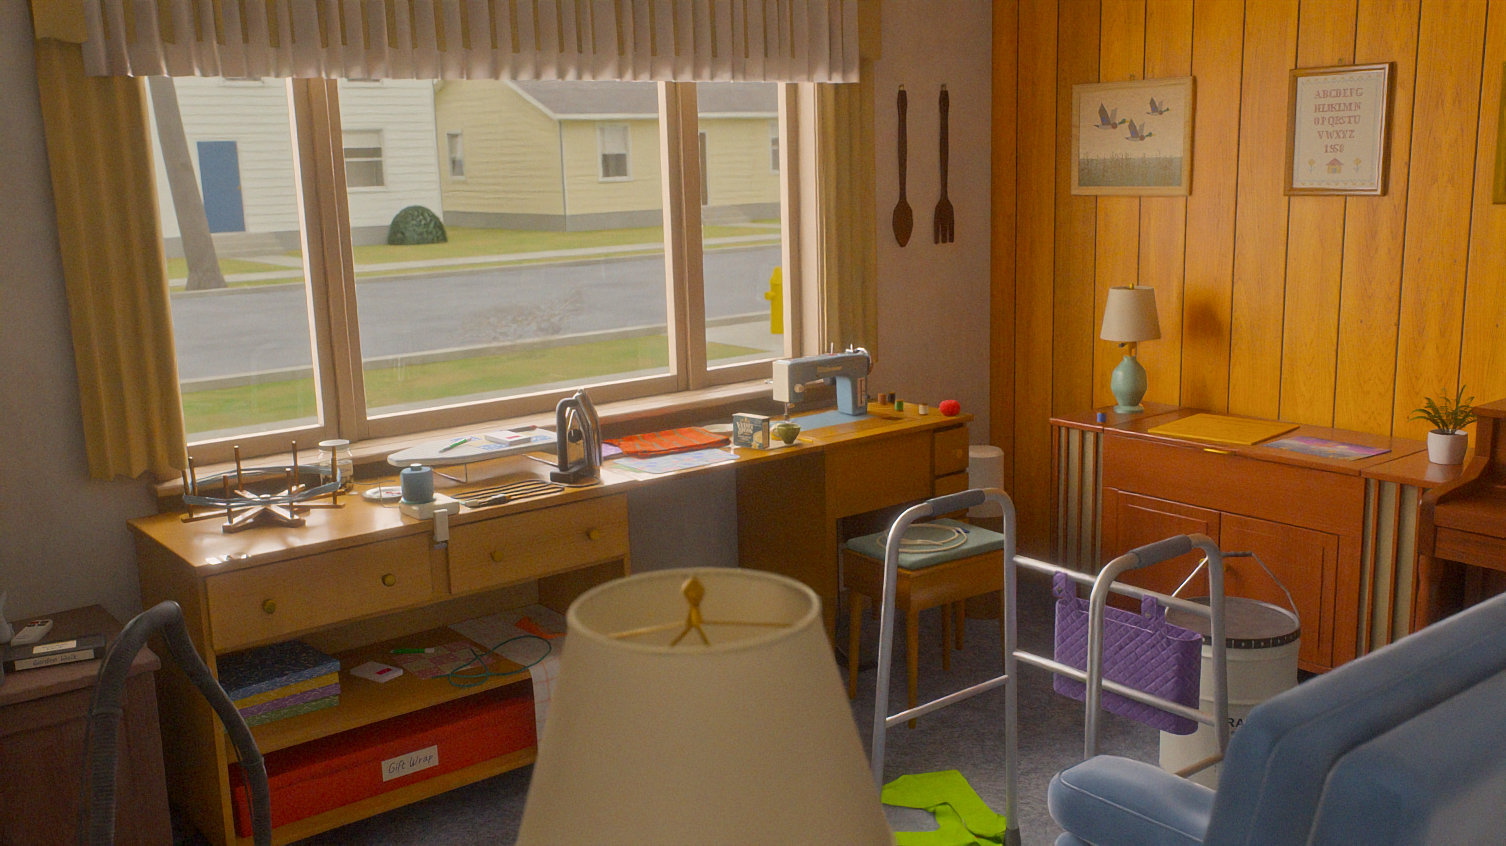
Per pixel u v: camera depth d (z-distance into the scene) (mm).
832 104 4425
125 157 3169
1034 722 3890
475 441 3636
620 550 3519
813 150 4480
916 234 4805
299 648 3353
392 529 3114
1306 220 4072
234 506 3017
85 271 3149
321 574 3039
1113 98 4525
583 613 1202
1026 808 3390
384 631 3672
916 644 3831
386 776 3285
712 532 4434
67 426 3222
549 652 3522
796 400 4185
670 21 3922
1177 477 4018
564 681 1139
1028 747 3731
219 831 3042
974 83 4876
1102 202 4627
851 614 4033
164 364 3288
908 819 3352
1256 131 4155
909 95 4695
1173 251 4440
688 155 4263
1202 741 3429
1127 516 4173
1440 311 3806
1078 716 3922
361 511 3265
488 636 3677
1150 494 4101
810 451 3919
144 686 2874
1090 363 4763
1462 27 3657
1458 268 3752
